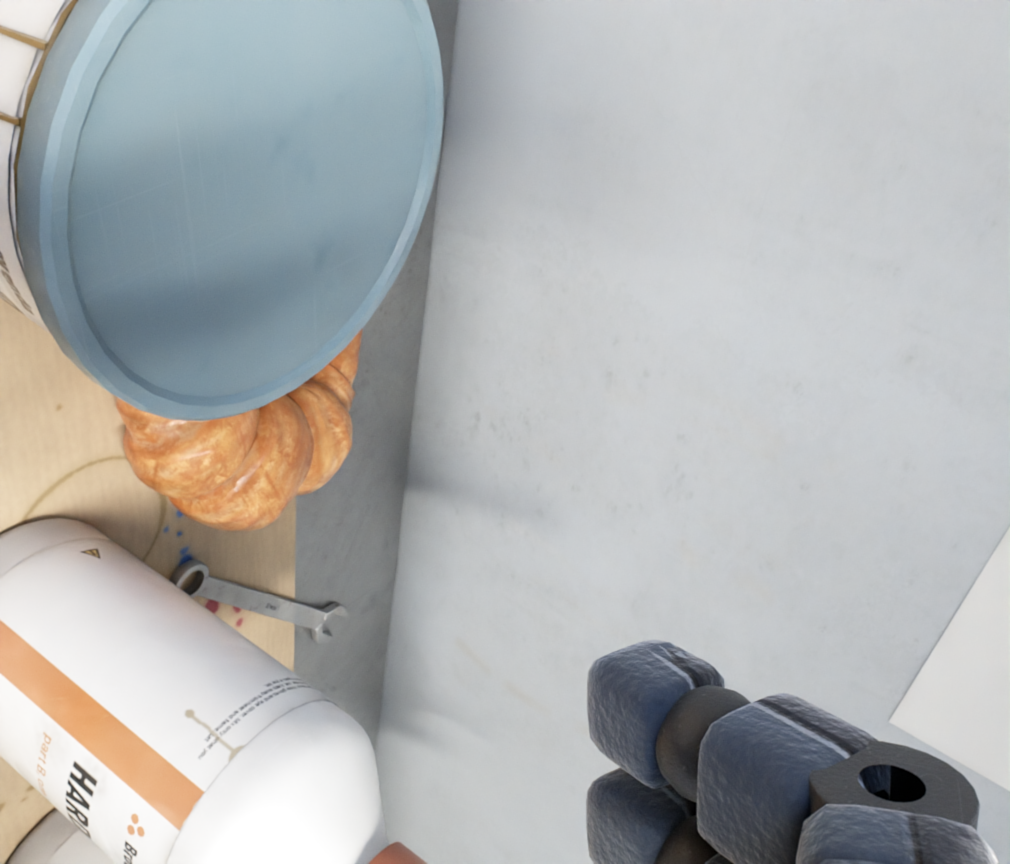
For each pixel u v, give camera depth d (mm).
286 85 227
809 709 115
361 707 701
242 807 284
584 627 566
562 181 445
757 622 490
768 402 433
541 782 658
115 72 188
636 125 412
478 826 730
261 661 329
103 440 372
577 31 409
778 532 459
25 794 429
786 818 102
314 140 243
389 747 755
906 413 398
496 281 492
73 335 206
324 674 626
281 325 265
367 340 493
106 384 221
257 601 509
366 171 265
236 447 365
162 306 226
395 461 576
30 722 311
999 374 370
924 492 408
